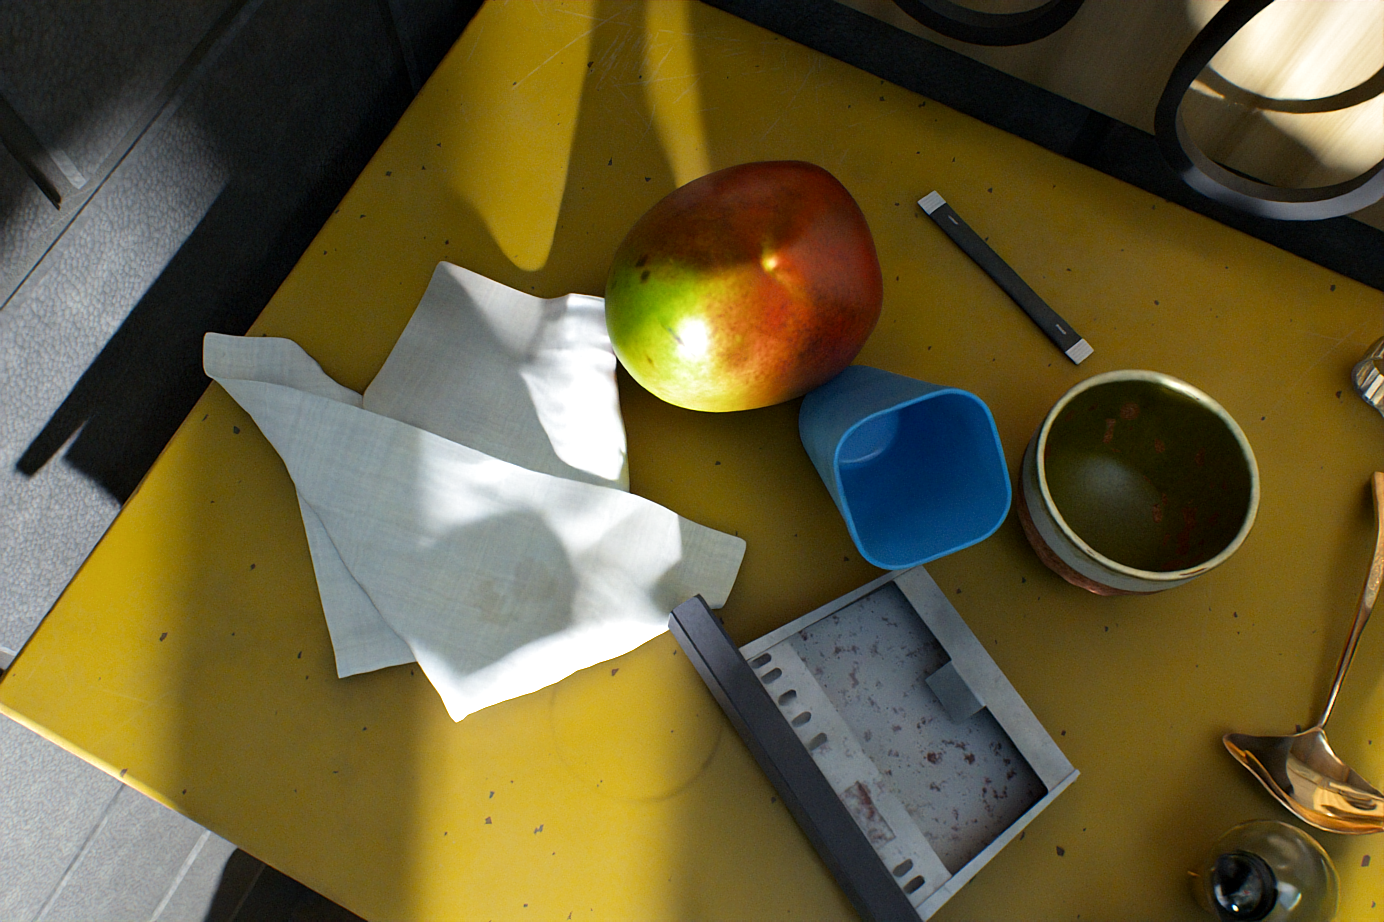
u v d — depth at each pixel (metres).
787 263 0.460
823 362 0.492
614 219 0.602
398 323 0.579
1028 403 0.572
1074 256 0.601
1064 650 0.531
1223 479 0.503
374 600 0.521
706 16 0.647
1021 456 0.563
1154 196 0.615
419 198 0.603
